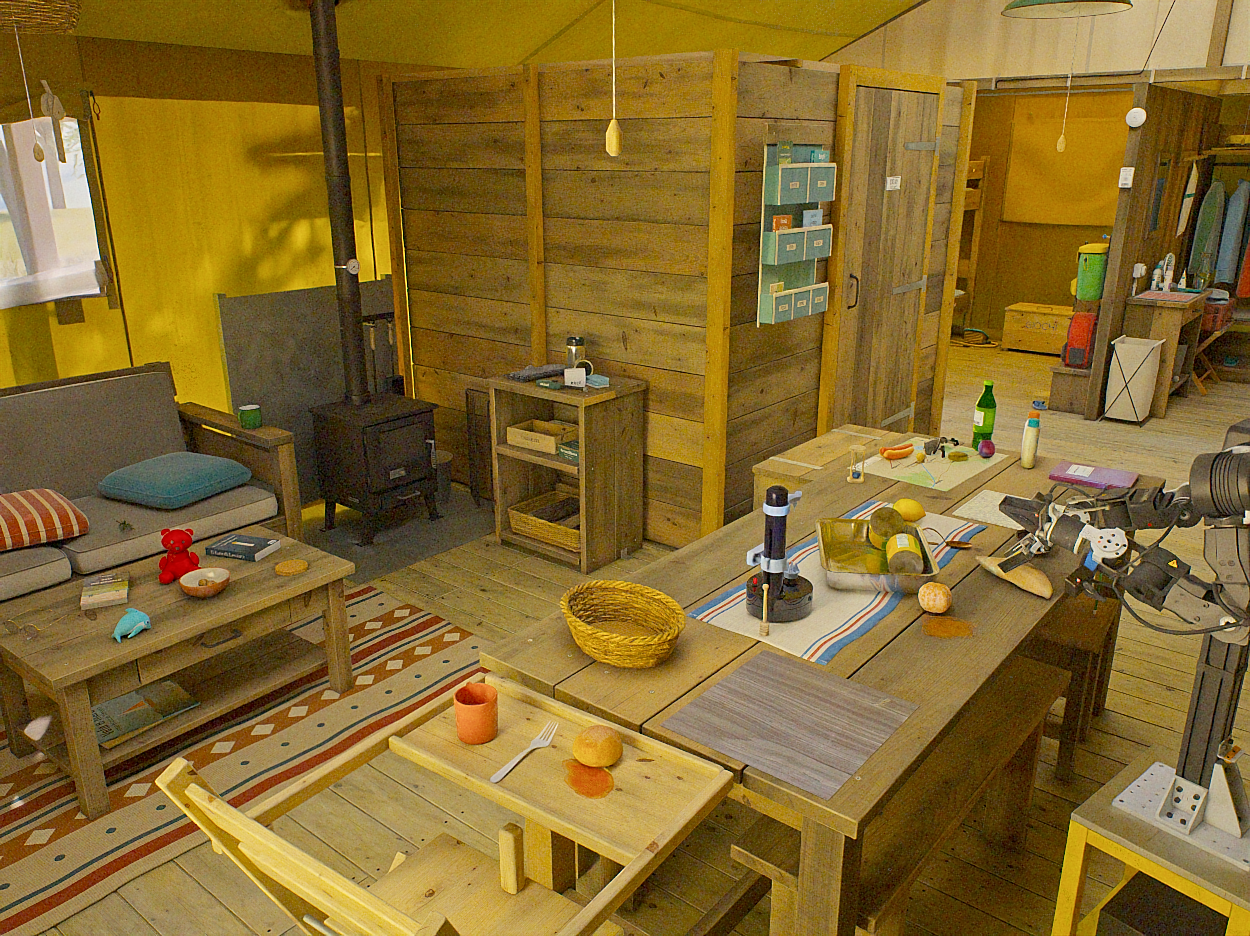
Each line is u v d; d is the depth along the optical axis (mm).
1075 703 2644
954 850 2458
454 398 5006
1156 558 1612
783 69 3852
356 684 3212
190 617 2706
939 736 1628
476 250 4634
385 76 4692
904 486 2803
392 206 4871
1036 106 8339
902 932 1808
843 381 4708
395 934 1086
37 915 2242
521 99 4226
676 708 1689
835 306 4485
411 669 3304
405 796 2664
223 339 4212
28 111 3577
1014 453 3106
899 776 1509
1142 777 1957
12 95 3576
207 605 2777
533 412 4347
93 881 2344
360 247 4887
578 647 1896
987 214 8811
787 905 1954
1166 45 5668
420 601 3816
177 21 3844
